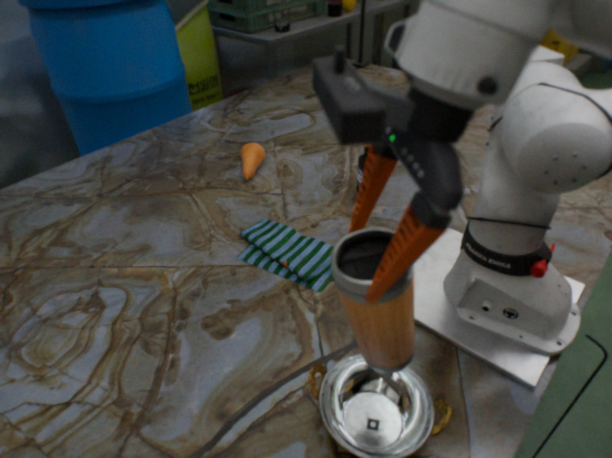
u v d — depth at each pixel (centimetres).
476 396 62.2
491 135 62.5
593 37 27.2
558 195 60.5
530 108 49.7
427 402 57.2
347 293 41.6
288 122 140.6
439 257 84.3
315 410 61.5
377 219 96.9
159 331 73.9
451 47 27.6
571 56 379.3
